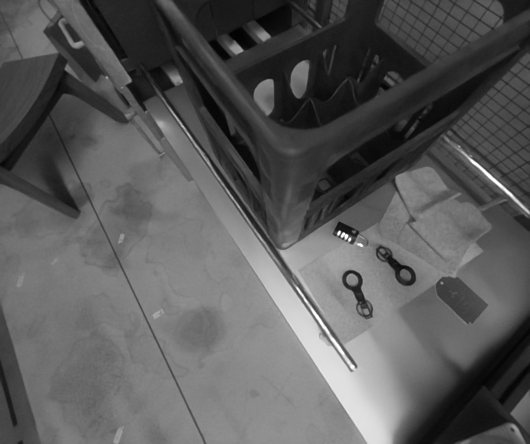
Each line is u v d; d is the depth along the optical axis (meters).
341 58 0.550
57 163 1.347
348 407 0.417
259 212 0.496
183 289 1.109
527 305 0.466
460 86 0.394
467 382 0.426
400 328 0.457
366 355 0.443
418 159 0.522
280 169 0.197
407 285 0.474
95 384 0.990
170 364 1.009
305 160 0.188
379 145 0.495
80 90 1.175
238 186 0.528
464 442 0.358
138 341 1.040
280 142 0.175
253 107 0.186
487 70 0.346
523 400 0.416
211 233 1.195
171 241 1.185
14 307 1.096
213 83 0.261
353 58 0.545
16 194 1.287
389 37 0.452
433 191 0.546
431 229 0.504
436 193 0.543
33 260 1.167
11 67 1.173
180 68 0.332
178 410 0.955
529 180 1.259
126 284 1.121
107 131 1.413
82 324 1.067
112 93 1.510
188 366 1.005
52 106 1.111
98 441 0.927
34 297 1.109
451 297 0.471
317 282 0.486
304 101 0.475
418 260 0.496
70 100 1.497
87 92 1.203
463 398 0.409
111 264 1.153
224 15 0.617
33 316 1.082
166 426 0.939
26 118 0.989
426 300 0.473
